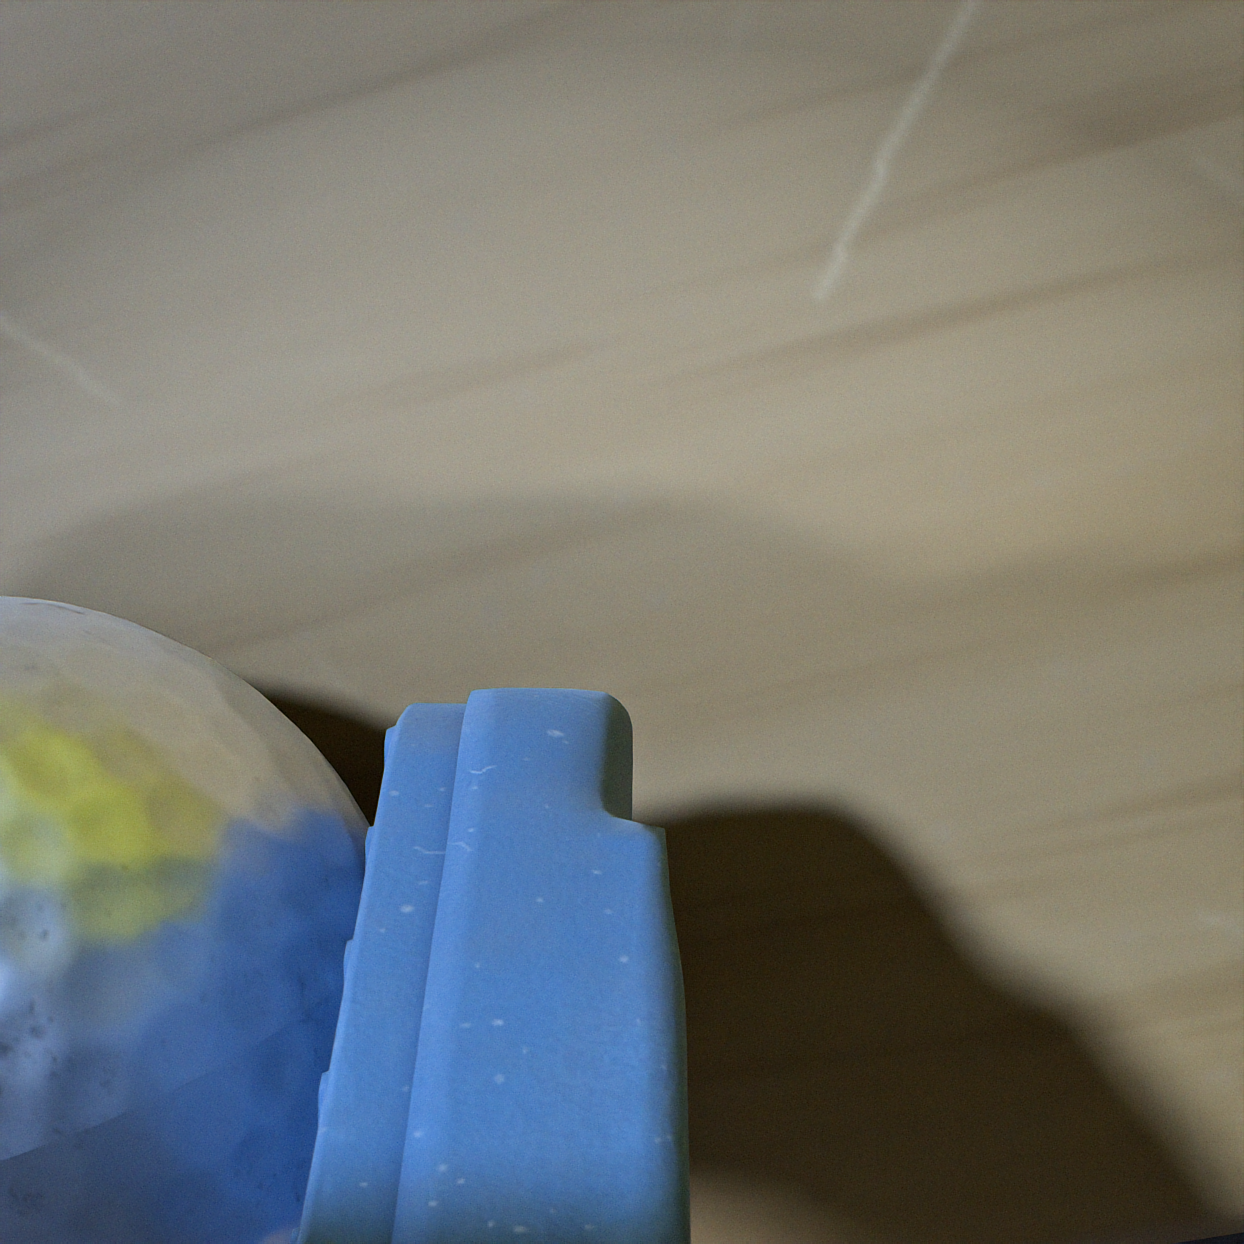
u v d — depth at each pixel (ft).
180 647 0.338
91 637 0.320
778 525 0.368
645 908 0.264
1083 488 0.358
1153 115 0.331
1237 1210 0.417
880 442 0.359
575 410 0.364
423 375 0.364
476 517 0.374
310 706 0.395
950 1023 0.406
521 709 0.301
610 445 0.365
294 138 0.350
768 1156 0.425
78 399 0.374
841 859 0.394
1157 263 0.341
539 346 0.360
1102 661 0.371
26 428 0.378
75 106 0.352
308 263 0.358
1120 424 0.353
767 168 0.342
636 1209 0.221
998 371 0.351
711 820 0.394
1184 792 0.380
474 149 0.347
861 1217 0.429
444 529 0.376
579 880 0.267
